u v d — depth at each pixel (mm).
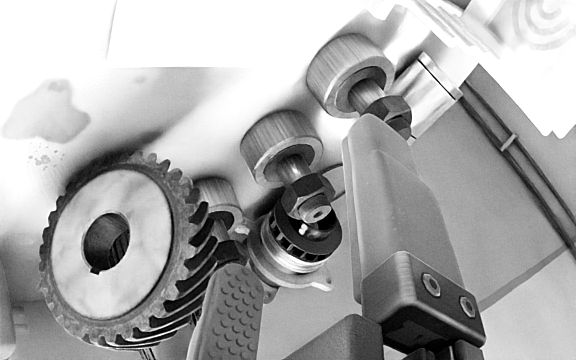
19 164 257
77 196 276
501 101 1492
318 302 613
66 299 242
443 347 62
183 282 236
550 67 261
